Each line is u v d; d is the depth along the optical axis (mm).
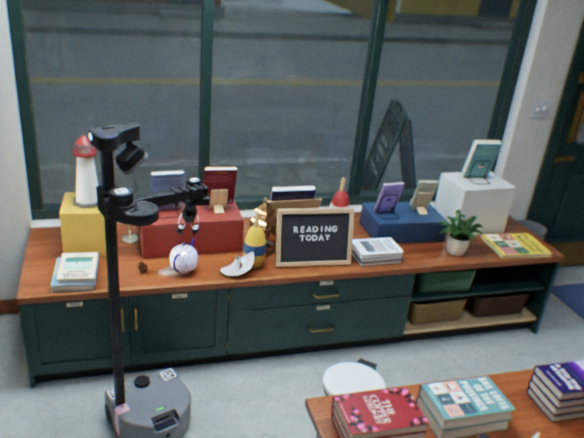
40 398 2924
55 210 3383
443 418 1810
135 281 2894
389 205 3461
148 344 3024
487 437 1656
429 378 3253
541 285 3585
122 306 2879
